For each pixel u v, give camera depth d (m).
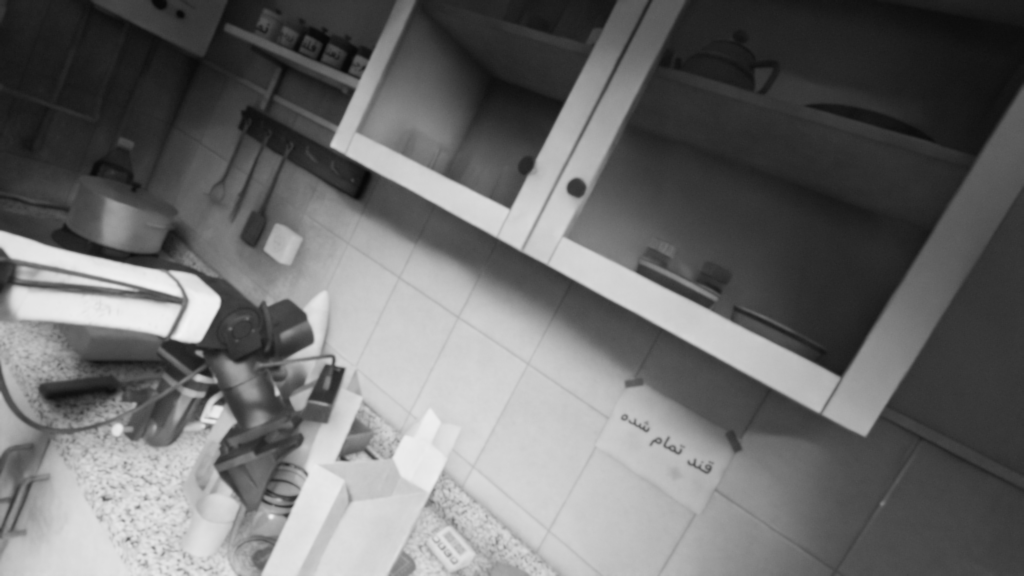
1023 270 0.738
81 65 1.569
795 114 0.642
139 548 0.702
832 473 0.812
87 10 1.470
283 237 1.422
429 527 1.047
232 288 0.602
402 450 0.795
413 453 0.803
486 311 1.139
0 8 1.340
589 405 1.006
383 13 1.405
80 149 1.661
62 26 1.497
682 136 0.930
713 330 0.618
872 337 0.545
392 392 1.230
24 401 0.931
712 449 0.895
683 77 0.714
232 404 0.630
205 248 1.644
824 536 0.807
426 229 1.244
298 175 1.483
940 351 0.770
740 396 0.886
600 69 0.729
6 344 0.952
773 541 0.837
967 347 0.756
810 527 0.817
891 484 0.777
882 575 0.768
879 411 0.534
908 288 0.536
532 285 1.095
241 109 1.649
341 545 0.598
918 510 0.759
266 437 0.706
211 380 0.861
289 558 0.629
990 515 0.722
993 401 0.736
